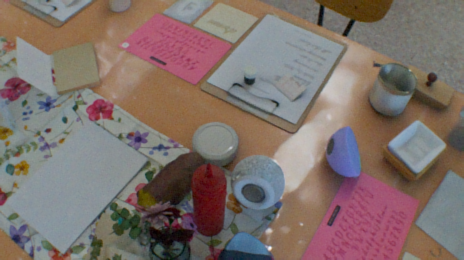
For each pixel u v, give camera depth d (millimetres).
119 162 831
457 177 823
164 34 1076
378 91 899
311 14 2362
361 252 732
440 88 947
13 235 732
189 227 638
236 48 1042
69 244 722
